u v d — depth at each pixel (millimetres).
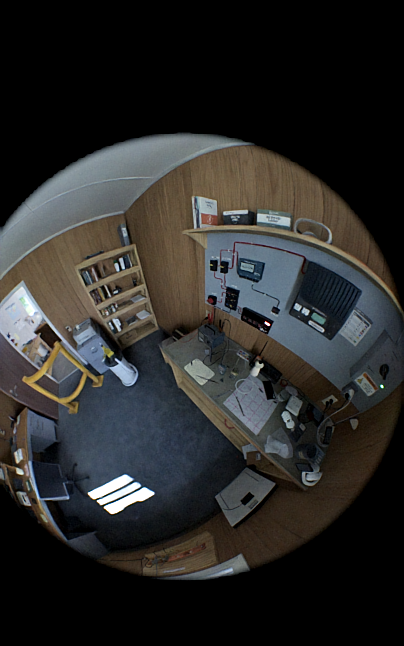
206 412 1367
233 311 903
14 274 499
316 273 285
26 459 417
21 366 1048
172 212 667
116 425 1459
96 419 1510
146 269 1670
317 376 556
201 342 1140
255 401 734
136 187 505
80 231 892
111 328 2006
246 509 468
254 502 492
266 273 529
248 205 325
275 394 738
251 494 583
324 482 207
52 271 978
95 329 1787
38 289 951
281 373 777
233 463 1063
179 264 1072
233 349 1049
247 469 949
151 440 1327
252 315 752
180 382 1663
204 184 339
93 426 1436
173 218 712
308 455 396
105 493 829
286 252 370
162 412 1562
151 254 1315
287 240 325
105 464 1096
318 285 303
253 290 663
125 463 1129
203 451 1203
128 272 1589
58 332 1534
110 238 1253
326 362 459
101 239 1180
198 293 1138
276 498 411
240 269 612
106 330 2220
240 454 1117
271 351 823
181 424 1441
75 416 1526
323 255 233
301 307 430
